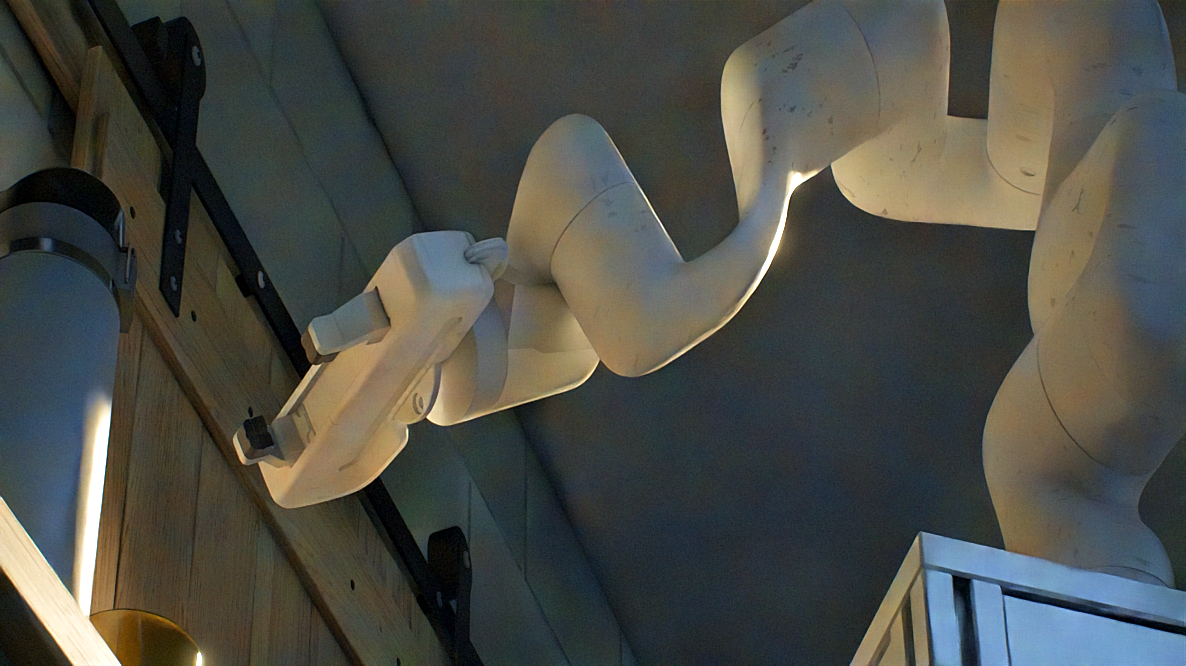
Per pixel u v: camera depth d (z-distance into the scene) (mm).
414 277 1517
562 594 4024
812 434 4012
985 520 4159
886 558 4218
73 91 2610
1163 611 1164
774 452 4039
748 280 1655
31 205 1334
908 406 3973
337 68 3447
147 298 2557
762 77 1691
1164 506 4143
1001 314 3841
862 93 1717
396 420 1634
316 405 1603
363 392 1567
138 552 2472
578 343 1687
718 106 3556
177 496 2580
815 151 1708
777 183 1666
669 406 3963
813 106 1697
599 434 4003
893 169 1782
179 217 2656
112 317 1334
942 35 1750
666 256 1626
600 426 3990
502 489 3821
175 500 2574
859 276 3782
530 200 1654
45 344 1288
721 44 3481
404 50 3478
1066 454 1488
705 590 4265
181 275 2635
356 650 2934
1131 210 1481
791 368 3911
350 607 2938
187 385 2632
